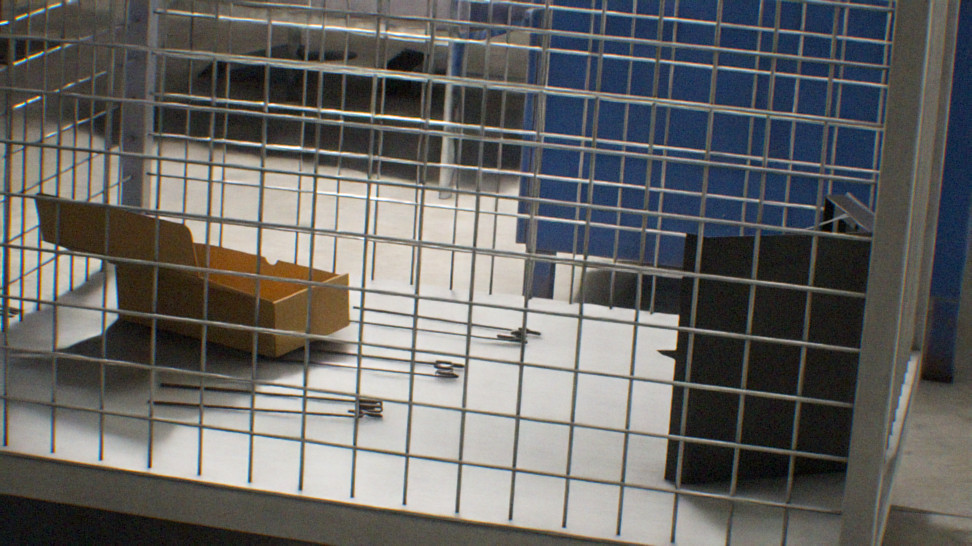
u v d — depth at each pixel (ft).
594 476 7.719
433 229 13.536
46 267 12.193
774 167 11.206
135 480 7.470
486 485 7.568
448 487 7.526
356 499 7.363
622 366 8.937
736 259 7.553
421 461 7.749
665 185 11.341
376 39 7.025
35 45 18.422
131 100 7.225
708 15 11.109
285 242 13.023
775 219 11.262
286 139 15.683
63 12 7.220
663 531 7.271
